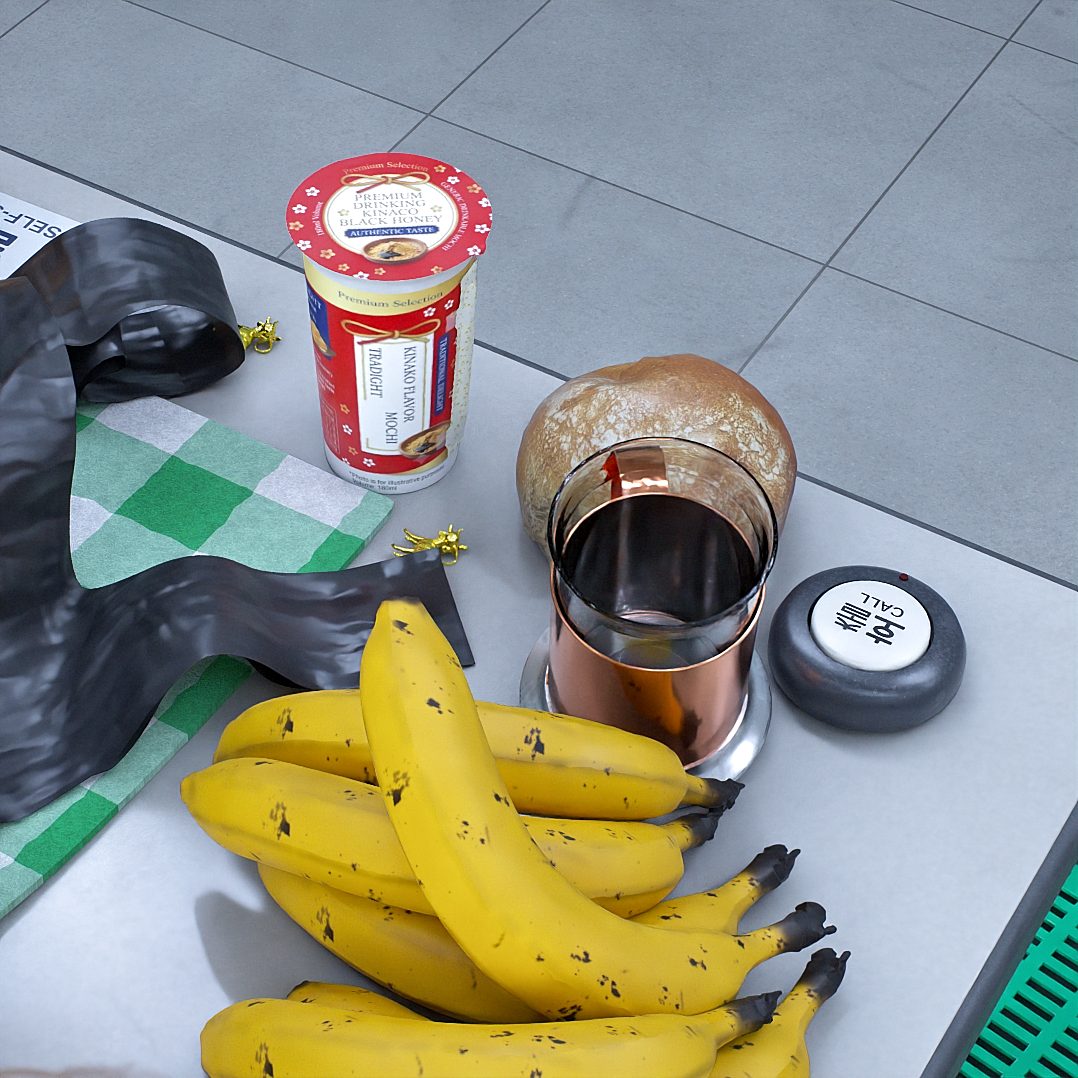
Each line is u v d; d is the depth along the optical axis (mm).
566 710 862
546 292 2240
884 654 894
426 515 965
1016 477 2100
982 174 2377
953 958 834
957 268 2282
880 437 2127
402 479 966
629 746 810
